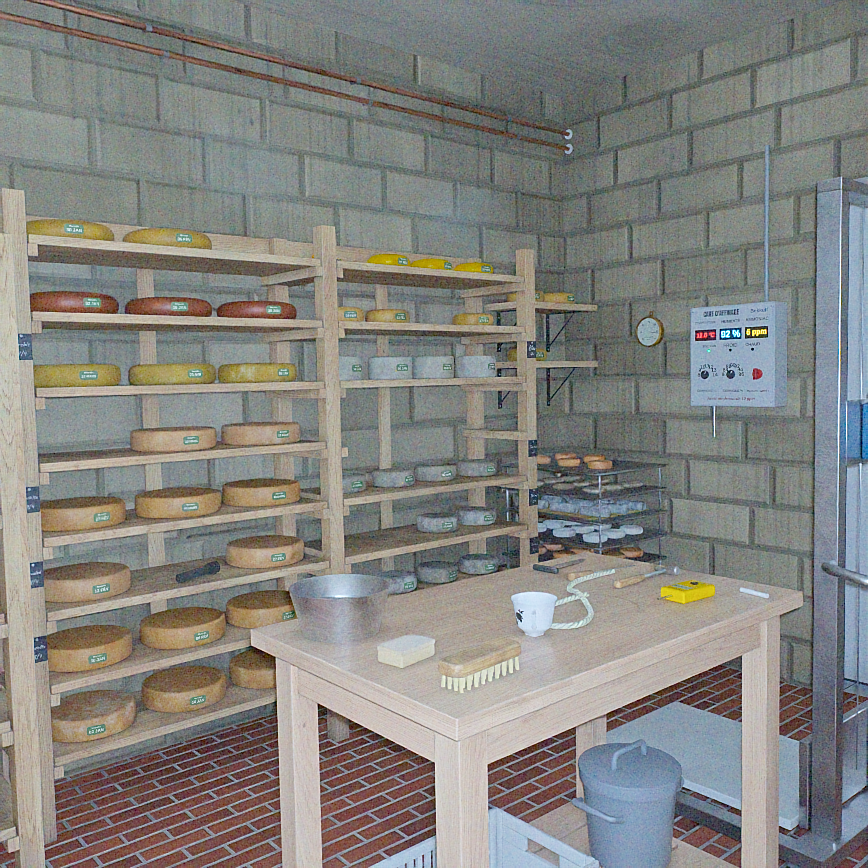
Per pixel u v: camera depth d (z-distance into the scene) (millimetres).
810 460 3565
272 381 3035
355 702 1531
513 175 4253
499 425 4253
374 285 3725
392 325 3293
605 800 1961
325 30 3517
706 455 3936
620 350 4271
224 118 3242
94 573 2700
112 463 2615
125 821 2648
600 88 4273
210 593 3276
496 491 4256
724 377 3723
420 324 3383
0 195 2397
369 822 2612
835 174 3420
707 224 3865
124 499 3047
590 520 3818
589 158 4350
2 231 2402
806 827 2158
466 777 1308
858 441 2119
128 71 3002
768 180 3599
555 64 3986
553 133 4431
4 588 2180
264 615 3054
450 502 4059
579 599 1888
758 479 3747
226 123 3248
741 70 3698
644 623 1698
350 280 3537
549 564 2239
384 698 1377
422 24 3501
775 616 1843
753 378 3588
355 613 1603
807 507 3586
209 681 2956
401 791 2802
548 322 4451
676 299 4010
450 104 3897
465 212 4054
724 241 3806
